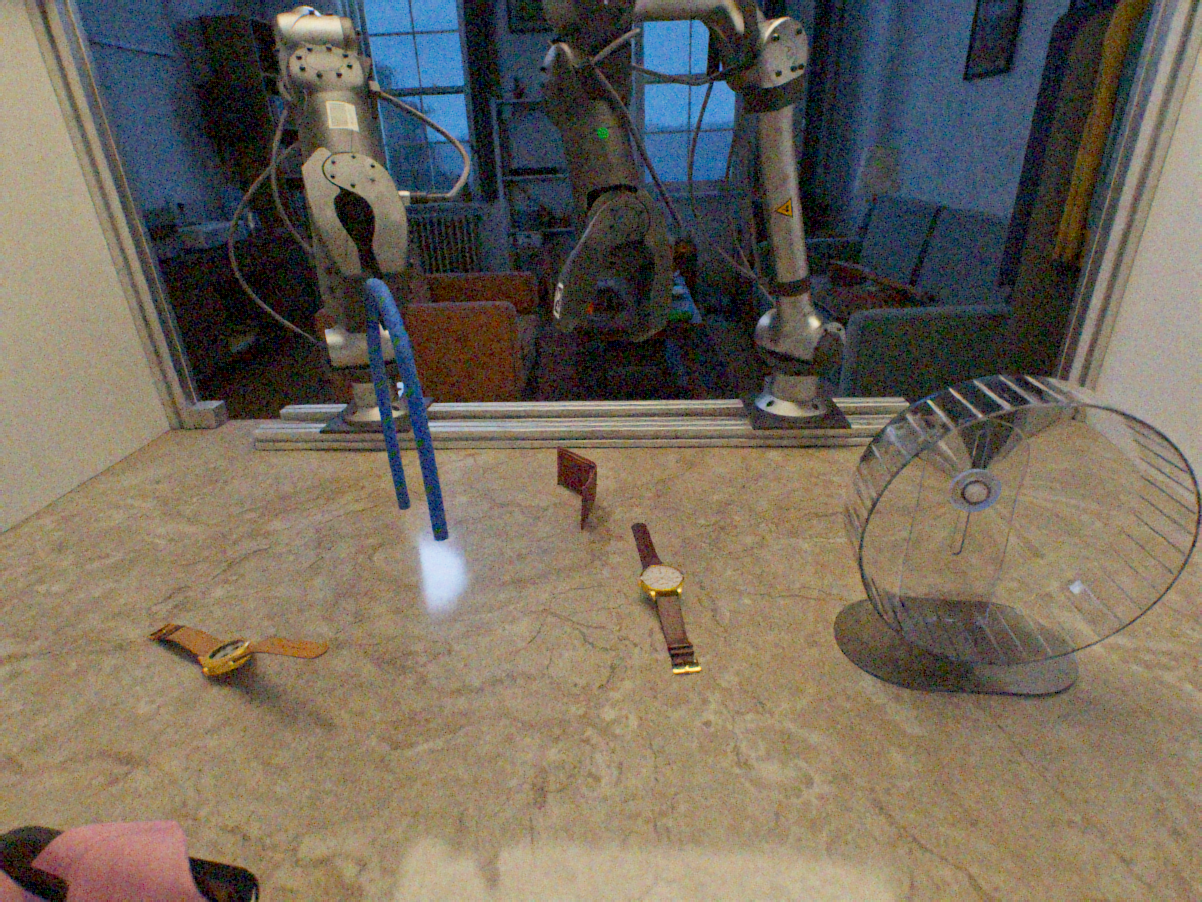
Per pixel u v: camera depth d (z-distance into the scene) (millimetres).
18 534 789
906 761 457
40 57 847
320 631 606
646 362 2860
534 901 382
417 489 852
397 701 525
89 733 508
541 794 445
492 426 961
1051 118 1705
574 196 622
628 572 670
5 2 801
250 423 1088
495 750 479
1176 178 796
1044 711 491
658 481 845
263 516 805
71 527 799
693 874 392
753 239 824
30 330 831
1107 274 874
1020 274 1801
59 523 809
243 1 4723
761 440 922
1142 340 852
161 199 3842
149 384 1031
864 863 394
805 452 905
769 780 448
